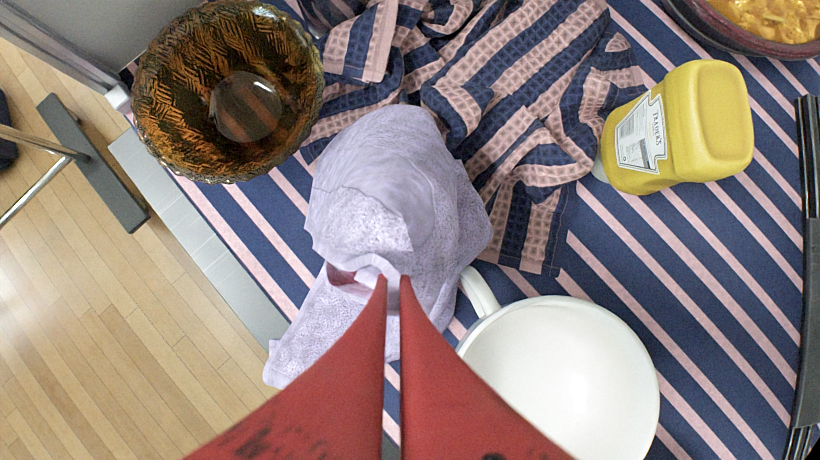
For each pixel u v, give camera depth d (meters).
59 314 1.280
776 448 0.323
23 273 1.311
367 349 0.118
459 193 0.330
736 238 0.363
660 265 0.363
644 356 0.278
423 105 0.379
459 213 0.323
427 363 0.112
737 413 0.334
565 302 0.289
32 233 1.335
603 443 0.297
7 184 1.372
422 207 0.206
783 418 0.328
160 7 0.400
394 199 0.196
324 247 0.215
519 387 0.344
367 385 0.103
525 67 0.377
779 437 0.325
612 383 0.315
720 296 0.355
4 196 1.365
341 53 0.368
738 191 0.371
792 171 0.371
